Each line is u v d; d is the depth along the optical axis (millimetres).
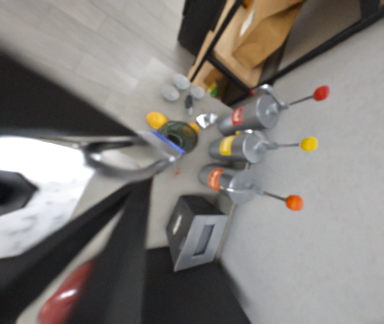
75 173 336
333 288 191
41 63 785
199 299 258
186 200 365
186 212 311
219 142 395
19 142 281
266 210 327
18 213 288
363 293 169
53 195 317
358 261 182
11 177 274
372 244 177
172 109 372
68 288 219
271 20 355
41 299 253
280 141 371
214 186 334
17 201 281
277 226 290
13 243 288
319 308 195
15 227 287
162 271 302
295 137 336
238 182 274
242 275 315
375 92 236
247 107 332
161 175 369
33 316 249
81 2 860
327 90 218
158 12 1129
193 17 976
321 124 294
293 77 424
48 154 307
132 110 315
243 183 279
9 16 709
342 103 274
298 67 422
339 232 208
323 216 231
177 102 379
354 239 192
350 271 184
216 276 323
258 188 259
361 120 237
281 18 353
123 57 1014
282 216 289
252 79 556
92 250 293
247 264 315
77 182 340
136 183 59
